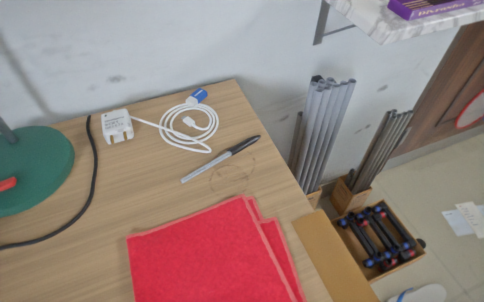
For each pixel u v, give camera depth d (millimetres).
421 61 847
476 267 1084
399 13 429
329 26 628
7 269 360
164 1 465
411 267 1081
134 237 379
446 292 1016
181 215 407
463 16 438
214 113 530
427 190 1289
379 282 1047
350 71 758
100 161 464
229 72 612
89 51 475
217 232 387
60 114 532
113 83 530
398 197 1265
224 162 465
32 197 403
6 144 452
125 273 358
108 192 429
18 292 344
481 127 1421
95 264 365
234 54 586
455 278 1059
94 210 411
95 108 551
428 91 987
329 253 376
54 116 530
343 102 629
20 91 477
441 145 1386
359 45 704
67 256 370
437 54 853
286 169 458
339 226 1115
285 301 336
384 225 1122
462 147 1446
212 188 435
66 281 352
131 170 454
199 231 388
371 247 1071
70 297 341
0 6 390
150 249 372
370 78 812
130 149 480
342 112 647
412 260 1039
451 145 1453
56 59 464
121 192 429
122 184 438
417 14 419
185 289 343
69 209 411
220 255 368
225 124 517
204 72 588
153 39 501
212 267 359
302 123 661
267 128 792
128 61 511
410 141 1218
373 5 451
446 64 911
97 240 384
